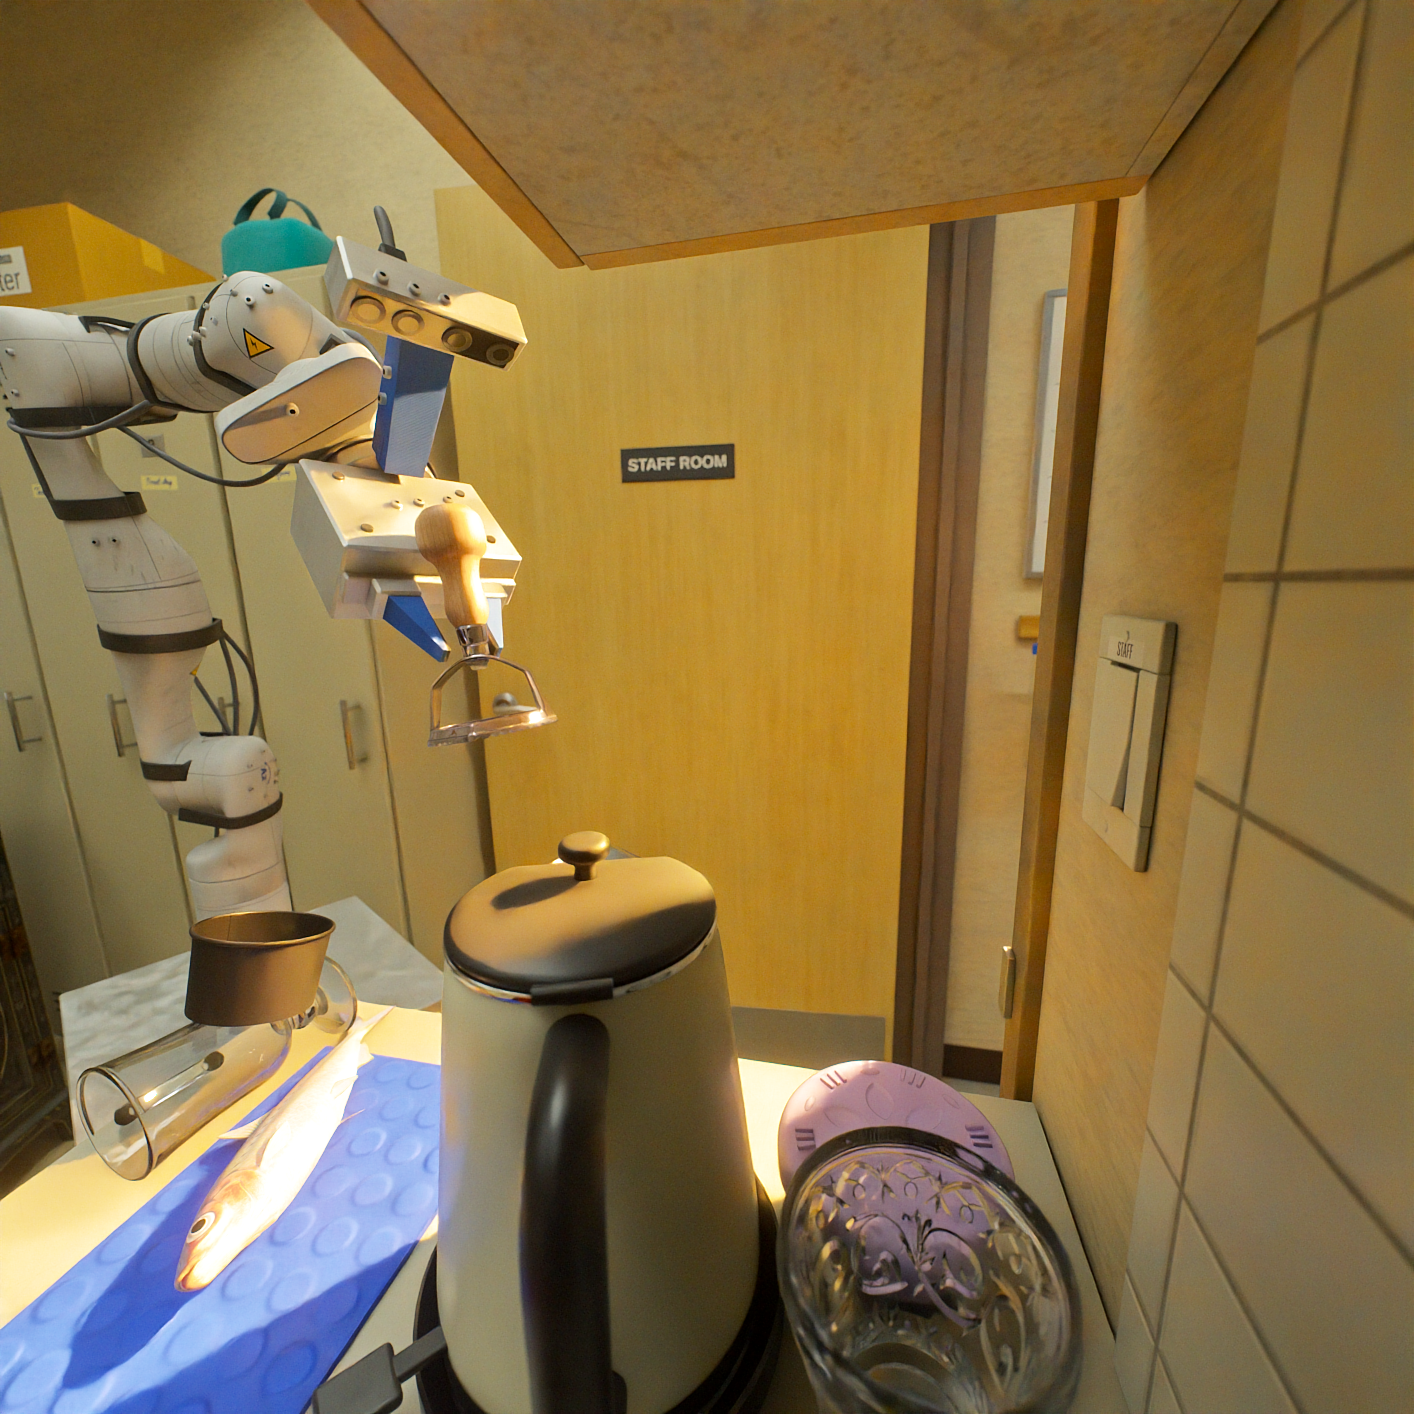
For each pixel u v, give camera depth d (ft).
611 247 1.144
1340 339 0.554
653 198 1.002
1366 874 0.511
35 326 1.748
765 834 4.909
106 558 1.977
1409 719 0.475
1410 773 0.473
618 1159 0.772
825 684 4.613
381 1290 1.062
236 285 1.344
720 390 4.310
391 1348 0.880
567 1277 0.535
